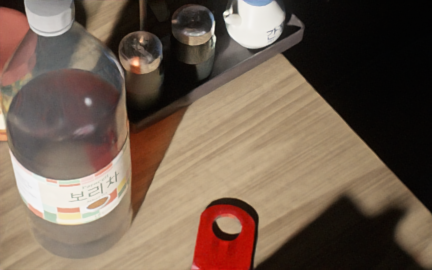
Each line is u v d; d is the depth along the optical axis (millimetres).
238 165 951
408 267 883
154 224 913
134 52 929
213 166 951
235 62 1025
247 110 991
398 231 905
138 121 959
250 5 990
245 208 922
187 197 930
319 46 1755
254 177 942
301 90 1006
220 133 974
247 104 996
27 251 898
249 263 881
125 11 1076
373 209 920
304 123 981
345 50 1827
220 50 1035
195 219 915
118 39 1052
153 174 946
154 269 885
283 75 1018
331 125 979
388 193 930
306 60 1762
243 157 957
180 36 952
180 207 923
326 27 1723
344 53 1833
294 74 1019
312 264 886
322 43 1754
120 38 1052
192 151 962
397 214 916
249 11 994
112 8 1079
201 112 990
